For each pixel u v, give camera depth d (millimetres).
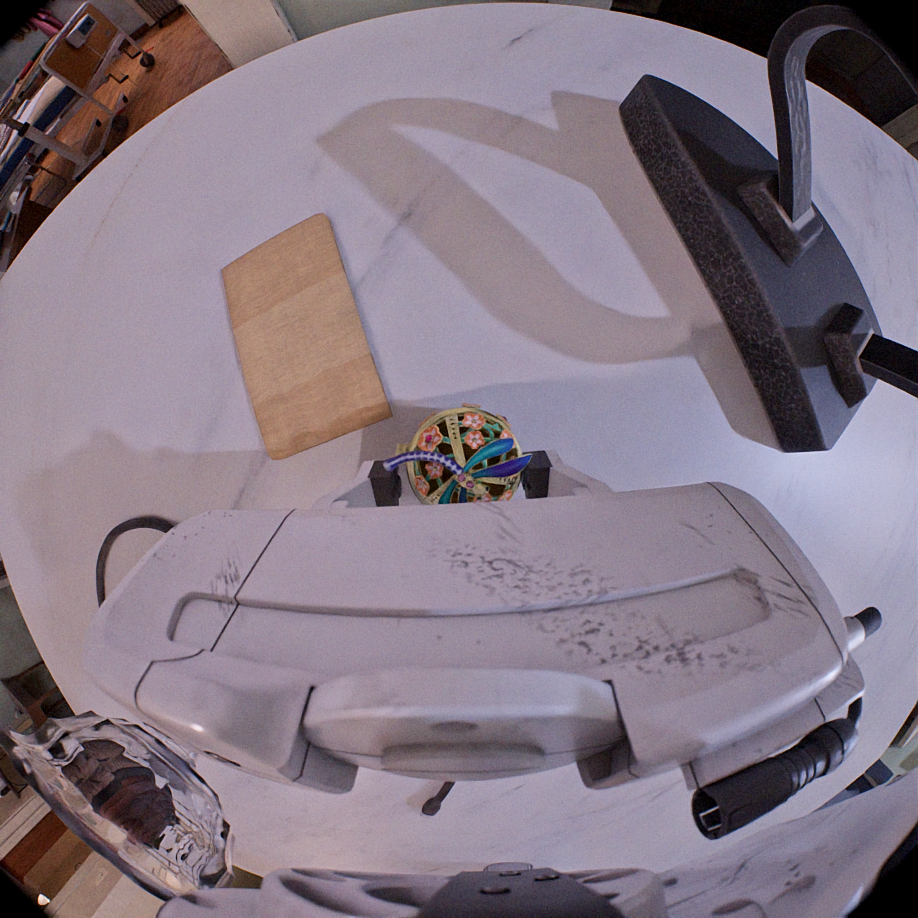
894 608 145
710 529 72
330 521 91
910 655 147
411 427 162
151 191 153
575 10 106
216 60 829
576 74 122
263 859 290
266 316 156
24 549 226
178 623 61
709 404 148
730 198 100
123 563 196
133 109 889
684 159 102
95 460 186
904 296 108
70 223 161
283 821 240
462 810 204
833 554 149
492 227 146
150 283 163
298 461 169
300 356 158
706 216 111
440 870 235
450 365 157
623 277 143
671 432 152
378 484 131
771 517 70
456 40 123
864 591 148
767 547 61
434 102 135
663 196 129
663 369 148
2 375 195
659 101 94
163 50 788
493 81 129
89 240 162
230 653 55
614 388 152
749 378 143
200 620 62
